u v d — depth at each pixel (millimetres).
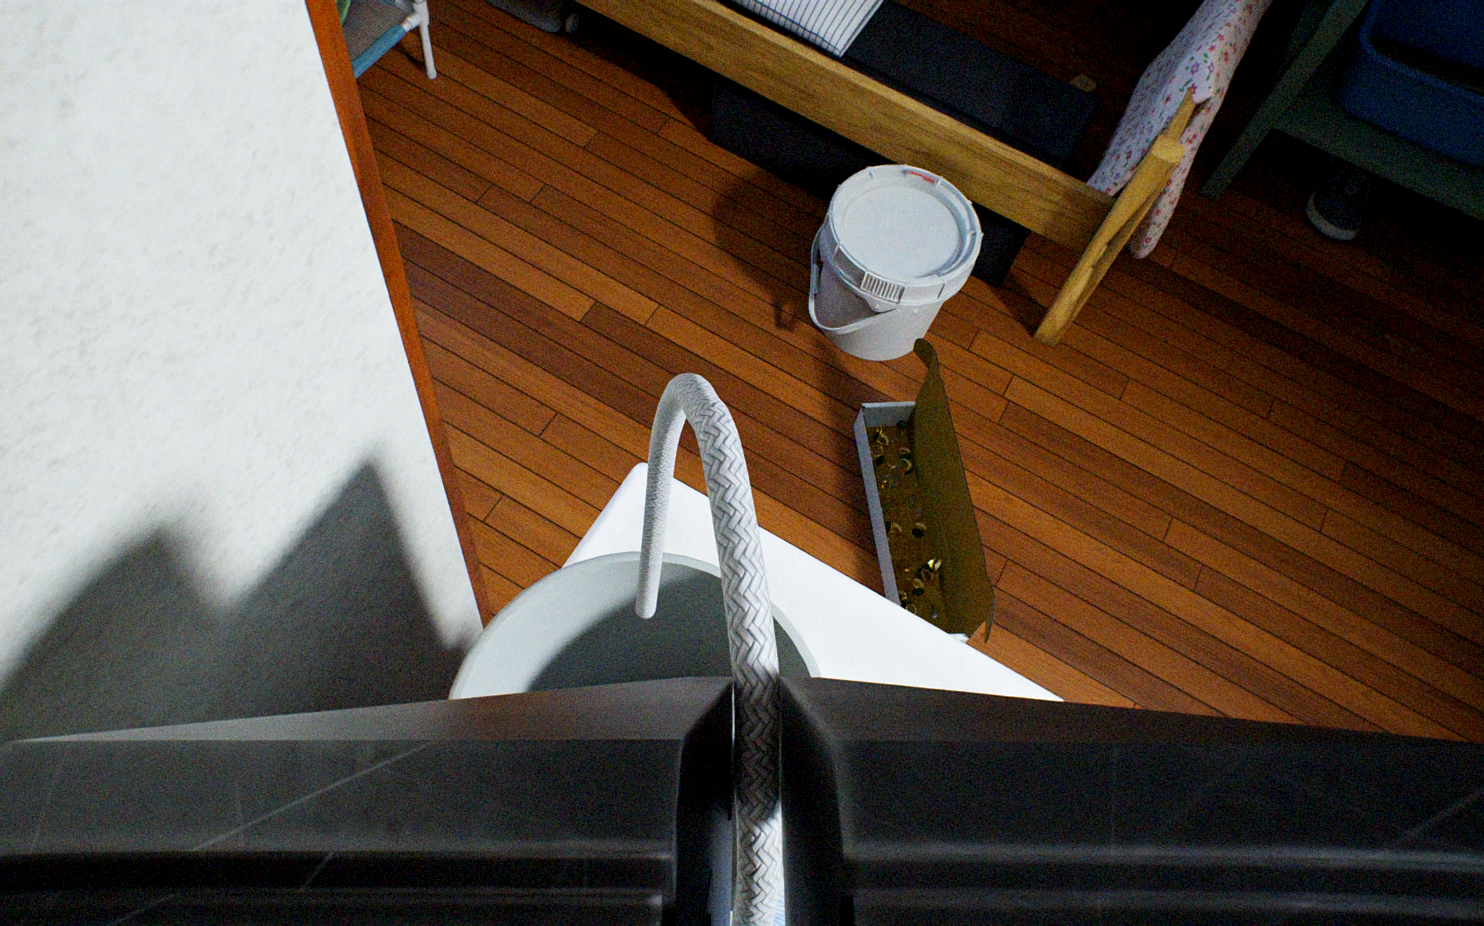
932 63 2038
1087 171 2168
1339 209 2121
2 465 461
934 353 1630
